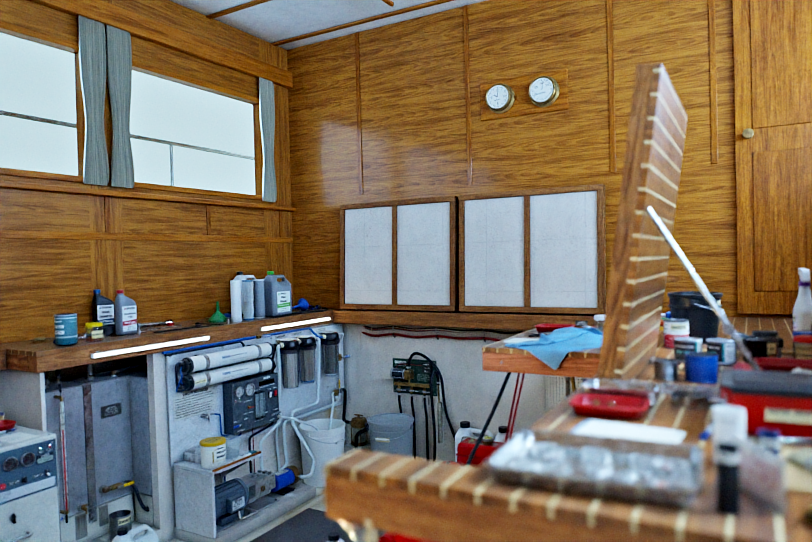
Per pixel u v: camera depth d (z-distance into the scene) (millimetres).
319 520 3346
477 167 3919
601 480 861
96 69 3250
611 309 1501
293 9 3908
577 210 3523
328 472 1044
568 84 3613
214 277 4013
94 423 3002
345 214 4334
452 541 930
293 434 4004
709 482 916
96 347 2784
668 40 3334
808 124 2998
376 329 4318
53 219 3083
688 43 3285
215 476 3420
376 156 4293
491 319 3759
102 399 3042
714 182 3248
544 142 3698
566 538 842
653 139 1446
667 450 1019
